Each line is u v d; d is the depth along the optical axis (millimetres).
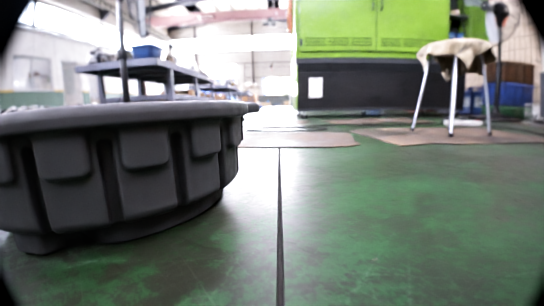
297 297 203
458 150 798
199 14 20576
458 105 2865
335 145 920
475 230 292
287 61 27558
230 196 440
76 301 192
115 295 203
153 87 15178
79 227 237
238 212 373
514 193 402
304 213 363
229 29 26837
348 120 2237
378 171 573
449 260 239
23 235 244
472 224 307
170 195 284
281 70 27786
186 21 20713
